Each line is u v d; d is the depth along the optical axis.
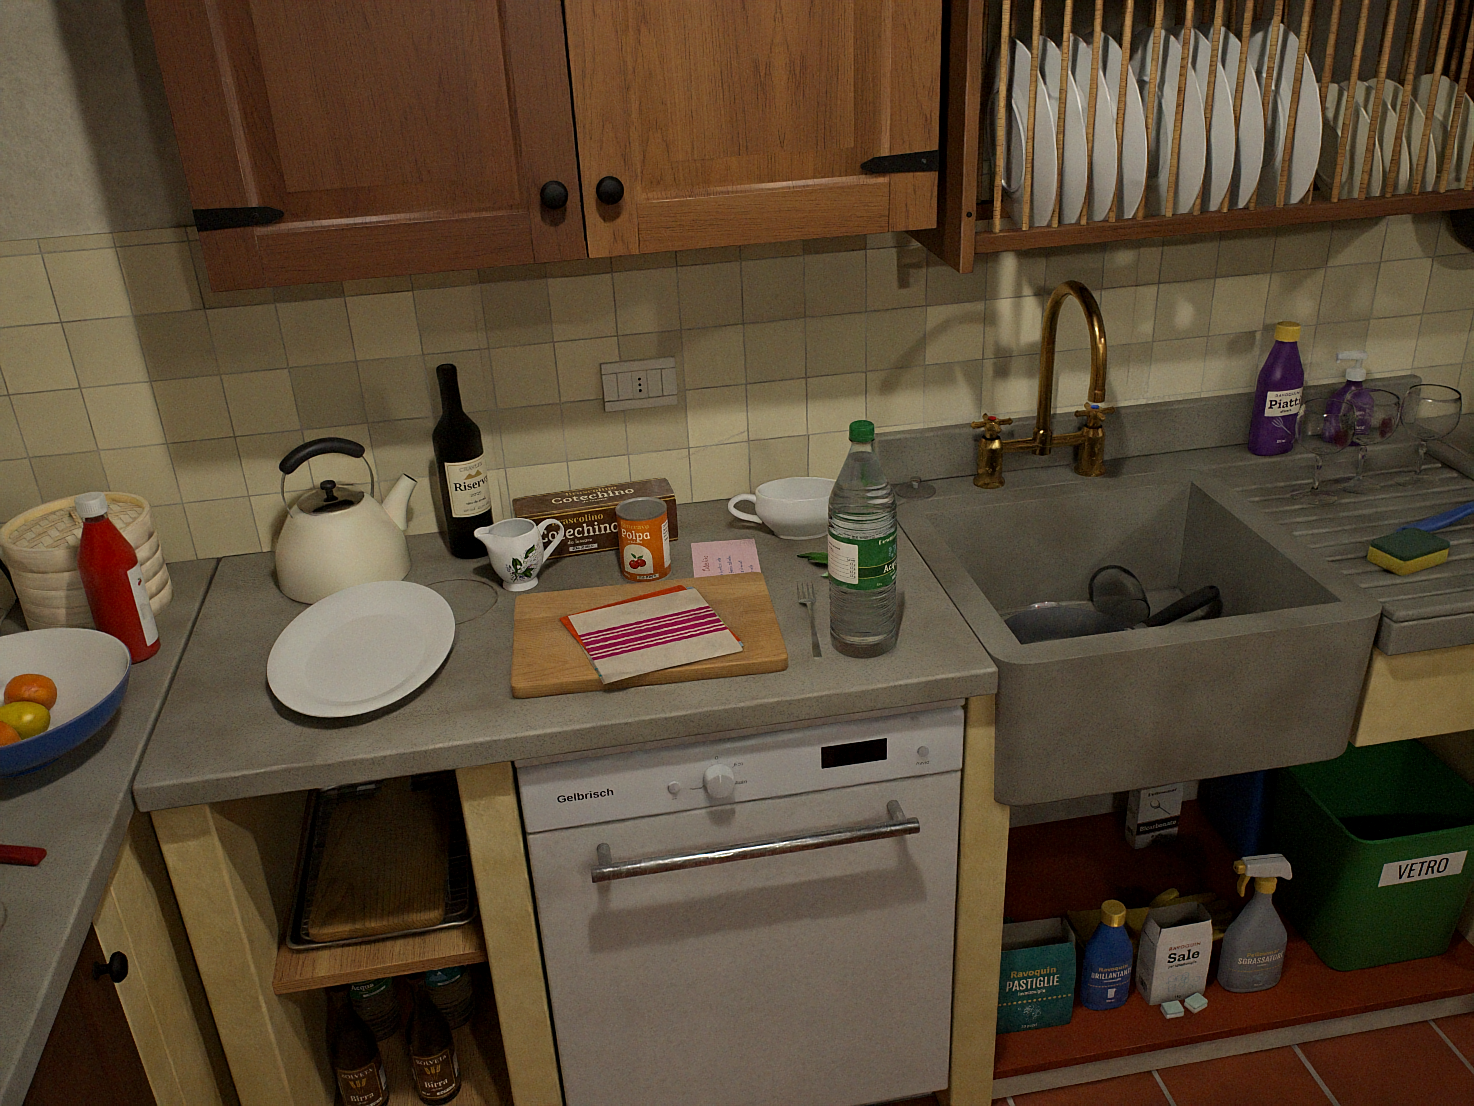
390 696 1.649
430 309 1.965
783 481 2.069
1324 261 2.189
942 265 2.075
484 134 1.559
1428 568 1.900
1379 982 2.224
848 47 1.586
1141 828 2.535
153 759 1.585
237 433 1.998
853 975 1.914
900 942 1.901
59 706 1.663
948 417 2.196
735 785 1.718
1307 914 2.292
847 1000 1.934
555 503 2.014
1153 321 2.183
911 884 1.854
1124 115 1.749
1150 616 2.174
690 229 1.650
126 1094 1.503
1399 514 2.047
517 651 1.732
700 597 1.833
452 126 1.547
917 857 1.834
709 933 1.829
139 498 1.941
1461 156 1.898
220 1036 1.763
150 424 1.969
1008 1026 2.156
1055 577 2.203
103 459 1.980
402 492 1.987
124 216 1.842
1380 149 1.871
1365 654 1.786
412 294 1.951
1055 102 1.749
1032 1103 2.157
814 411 2.149
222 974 1.716
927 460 2.199
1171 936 2.138
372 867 1.947
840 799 1.764
